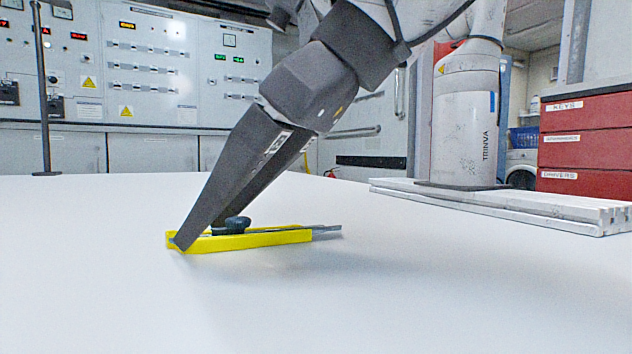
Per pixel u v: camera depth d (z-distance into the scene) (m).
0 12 1.986
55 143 2.136
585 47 1.292
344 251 0.245
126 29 2.277
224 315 0.146
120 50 2.269
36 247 0.249
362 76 0.186
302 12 0.201
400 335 0.131
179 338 0.128
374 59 0.182
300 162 3.545
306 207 0.443
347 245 0.261
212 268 0.206
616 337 0.135
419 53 0.192
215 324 0.139
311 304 0.158
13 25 2.013
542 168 1.011
